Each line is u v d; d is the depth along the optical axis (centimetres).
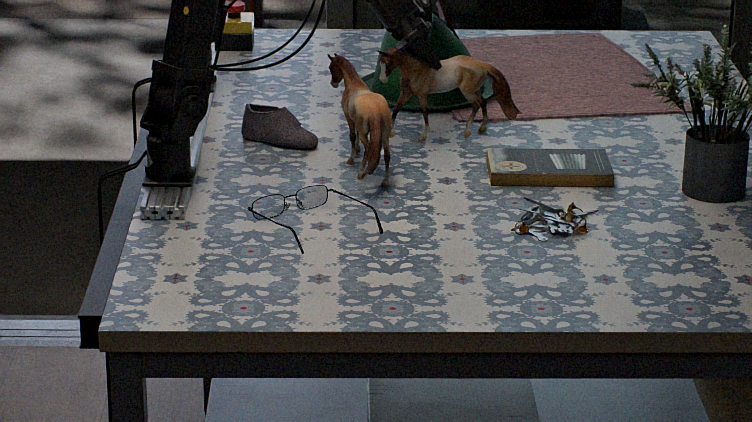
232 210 246.7
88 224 459.9
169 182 249.3
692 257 232.3
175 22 246.3
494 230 240.6
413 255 232.1
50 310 409.4
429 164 265.2
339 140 275.2
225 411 313.9
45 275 428.5
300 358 212.2
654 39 331.3
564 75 307.5
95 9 663.7
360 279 224.5
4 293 418.2
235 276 225.1
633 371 213.5
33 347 391.0
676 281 224.9
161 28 639.1
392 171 262.2
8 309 409.7
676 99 249.0
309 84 302.5
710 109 291.7
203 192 253.2
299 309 215.8
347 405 316.5
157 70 248.3
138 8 665.6
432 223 242.8
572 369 213.3
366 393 320.9
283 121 271.6
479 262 230.1
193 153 262.7
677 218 245.4
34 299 415.2
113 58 602.7
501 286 222.9
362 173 250.3
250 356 212.0
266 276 225.2
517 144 274.2
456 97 290.7
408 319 213.4
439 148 272.1
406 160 266.8
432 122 283.9
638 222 243.9
